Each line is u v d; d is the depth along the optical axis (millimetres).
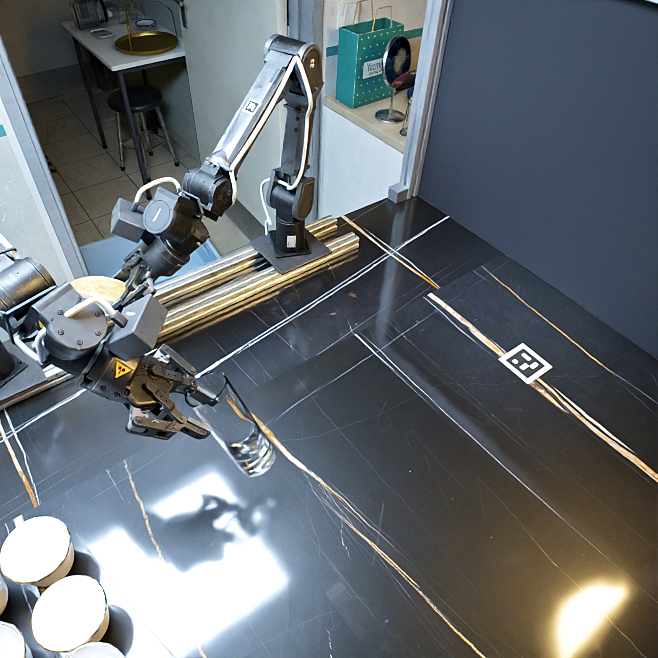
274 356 1002
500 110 1086
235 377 964
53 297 534
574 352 1037
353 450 868
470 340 1049
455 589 721
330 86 1769
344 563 741
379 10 1693
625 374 1002
